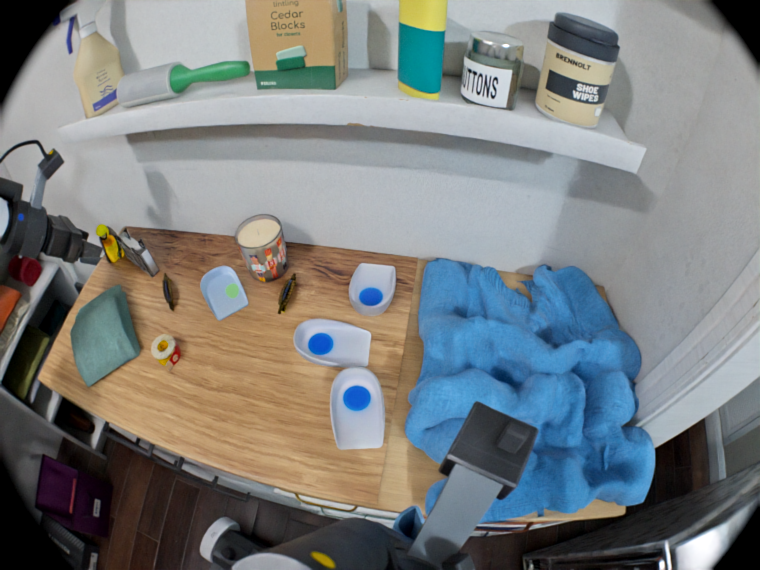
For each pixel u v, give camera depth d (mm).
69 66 433
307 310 644
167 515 1137
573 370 541
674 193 463
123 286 667
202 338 603
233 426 511
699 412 420
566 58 311
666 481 1209
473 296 647
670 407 412
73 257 474
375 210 651
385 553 134
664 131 419
